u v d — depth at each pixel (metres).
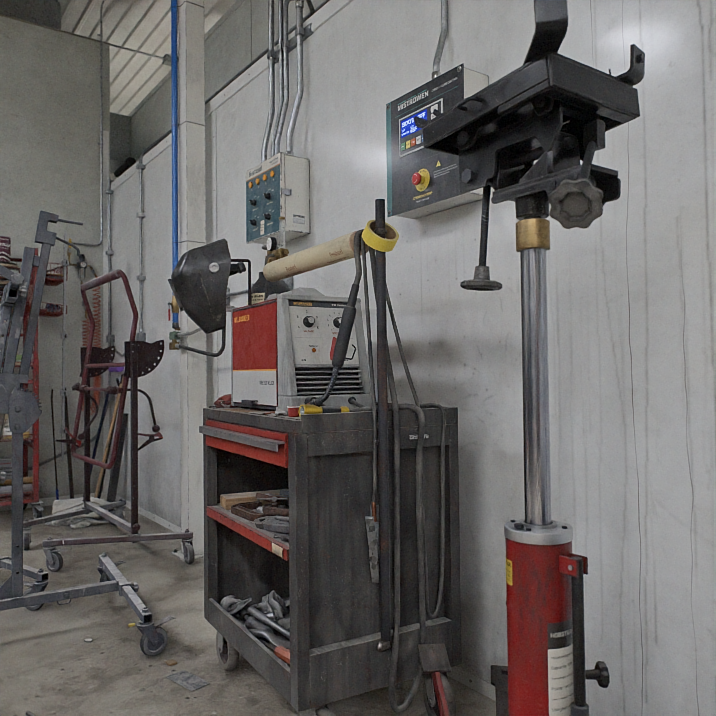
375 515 1.804
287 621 2.244
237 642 2.048
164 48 6.653
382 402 1.797
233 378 2.276
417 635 1.866
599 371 1.777
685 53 1.592
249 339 2.150
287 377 1.897
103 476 5.180
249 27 4.562
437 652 1.804
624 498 1.716
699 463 1.559
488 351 2.102
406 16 2.439
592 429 1.794
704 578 1.549
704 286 1.552
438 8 2.299
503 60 2.058
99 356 4.356
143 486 4.836
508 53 2.041
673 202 1.614
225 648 2.286
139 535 3.561
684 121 1.593
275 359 1.970
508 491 2.032
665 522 1.626
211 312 2.371
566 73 1.122
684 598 1.587
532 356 1.261
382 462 1.793
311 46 2.977
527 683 1.219
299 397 1.893
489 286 1.347
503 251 2.054
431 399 2.318
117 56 6.767
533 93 1.129
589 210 1.038
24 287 2.536
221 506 2.296
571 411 1.849
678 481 1.600
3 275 2.236
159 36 6.415
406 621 1.889
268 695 2.118
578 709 1.183
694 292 1.571
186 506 3.728
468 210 2.177
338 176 2.796
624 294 1.719
